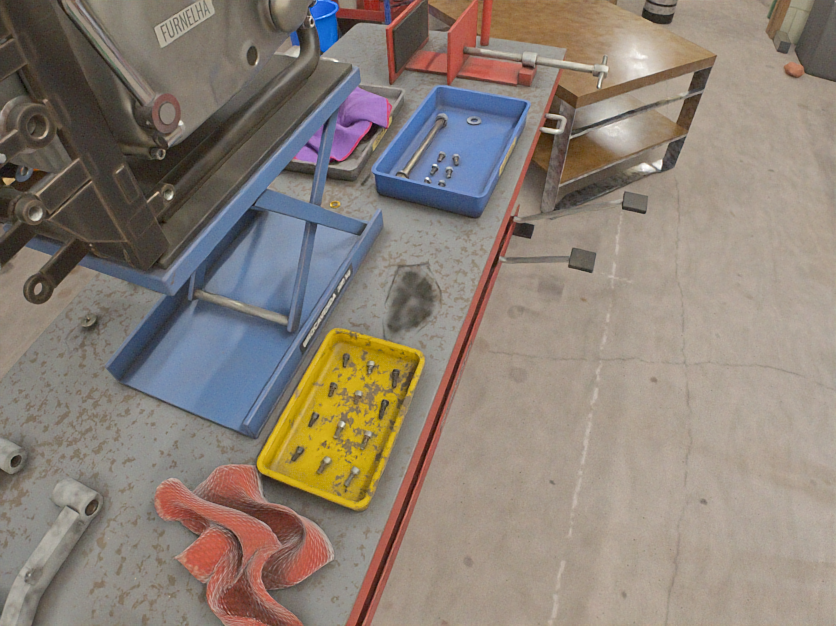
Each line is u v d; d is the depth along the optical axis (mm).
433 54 1224
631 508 1046
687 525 1015
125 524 531
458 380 1211
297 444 587
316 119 551
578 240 1577
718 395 1209
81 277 1548
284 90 534
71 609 470
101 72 294
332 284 699
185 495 506
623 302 1410
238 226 815
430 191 831
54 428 608
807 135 1956
